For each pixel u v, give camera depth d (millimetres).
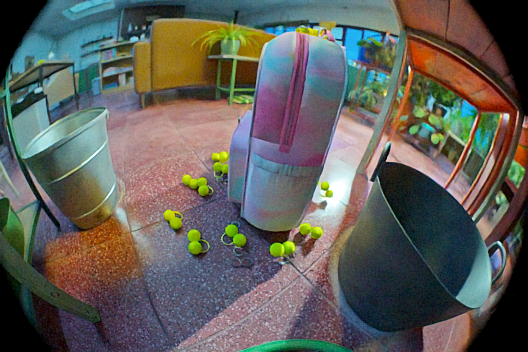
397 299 140
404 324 126
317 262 349
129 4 1983
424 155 1339
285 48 208
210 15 4508
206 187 469
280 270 328
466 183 1070
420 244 313
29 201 215
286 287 297
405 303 126
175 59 1065
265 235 401
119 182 459
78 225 263
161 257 304
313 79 215
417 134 1302
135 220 363
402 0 153
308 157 282
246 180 335
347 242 328
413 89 1465
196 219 409
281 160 290
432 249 269
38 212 150
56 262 163
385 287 165
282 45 211
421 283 107
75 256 213
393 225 168
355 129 1359
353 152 902
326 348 170
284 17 3722
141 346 134
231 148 326
